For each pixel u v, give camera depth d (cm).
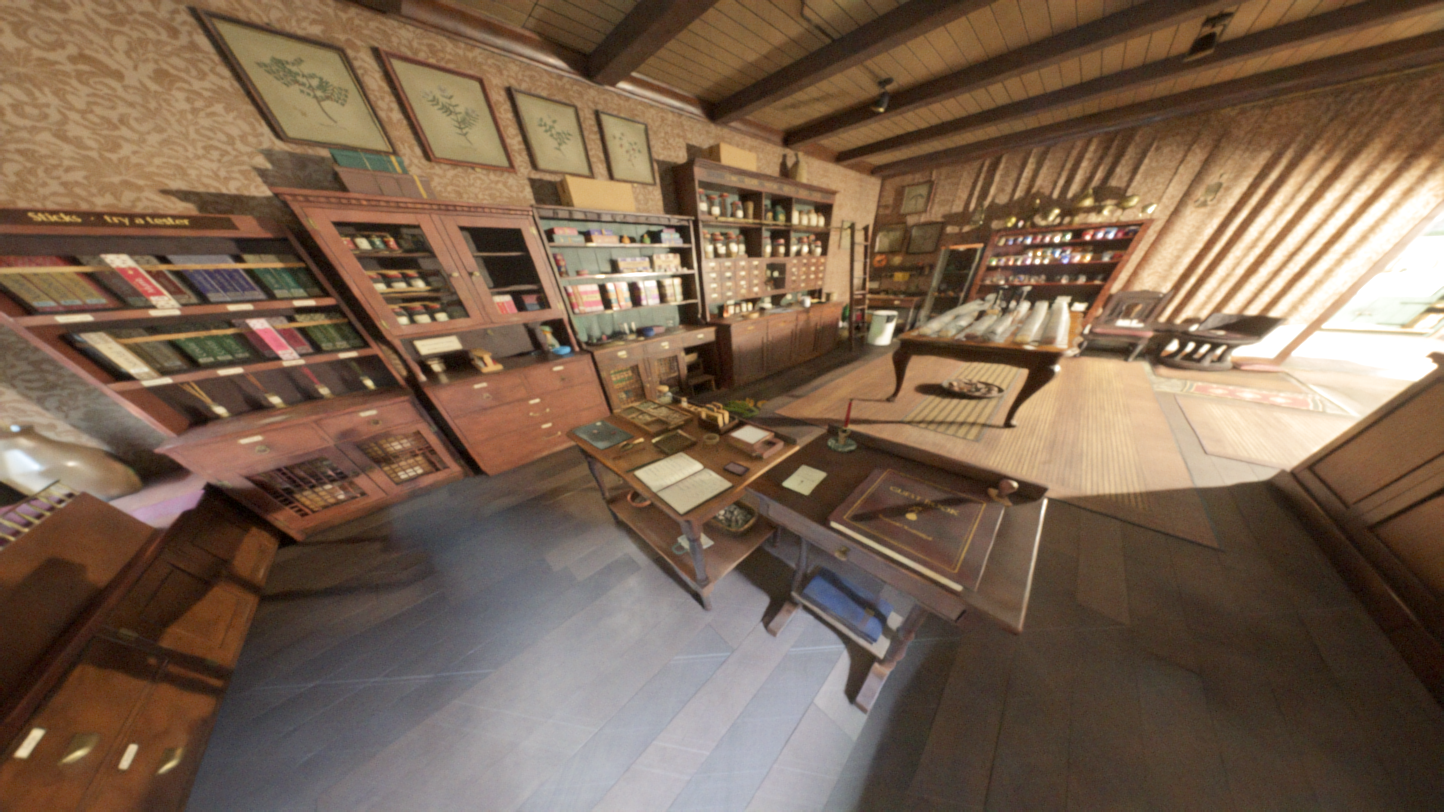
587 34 165.4
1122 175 323.8
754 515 130.0
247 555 132.1
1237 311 315.2
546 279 192.3
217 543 123.5
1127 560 126.9
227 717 94.1
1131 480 169.8
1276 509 147.2
